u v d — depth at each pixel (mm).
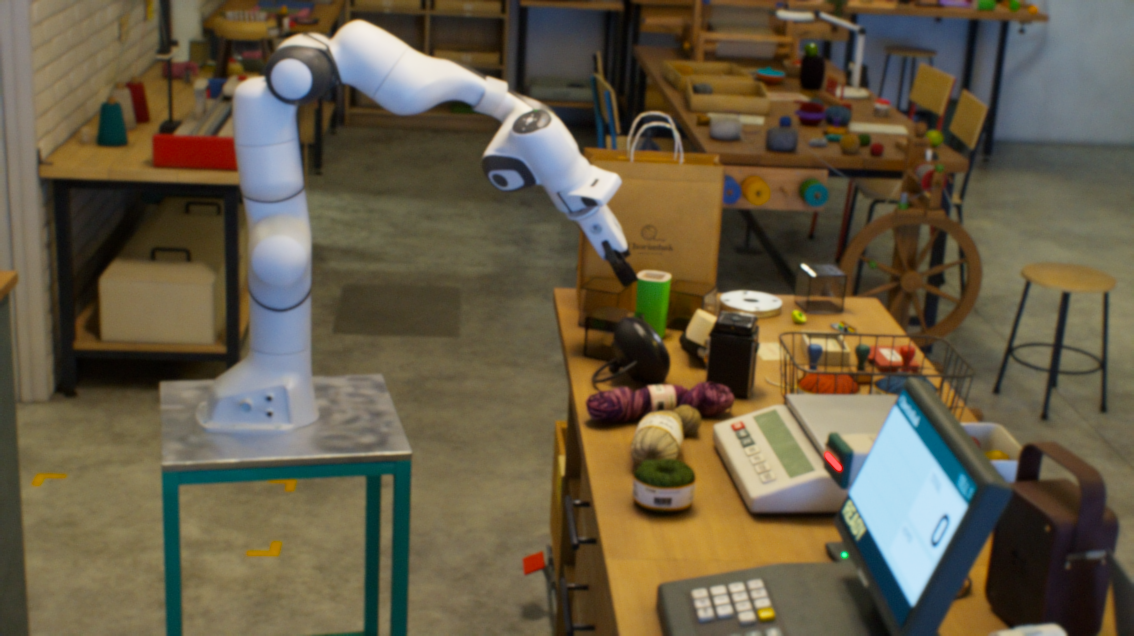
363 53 2691
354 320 5769
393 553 2895
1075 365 5725
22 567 3293
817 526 2201
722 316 2669
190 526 4105
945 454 1694
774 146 5402
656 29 8743
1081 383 5542
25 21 4502
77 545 3969
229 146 4686
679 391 2550
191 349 4886
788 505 2211
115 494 4263
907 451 1788
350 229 6958
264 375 2879
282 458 2780
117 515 4143
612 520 2184
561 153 2695
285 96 2669
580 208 2768
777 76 6694
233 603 3732
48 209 4800
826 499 2215
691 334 2777
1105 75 9628
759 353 2889
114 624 3610
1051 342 5966
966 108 6264
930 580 1622
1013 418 5178
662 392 2537
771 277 6597
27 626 3348
